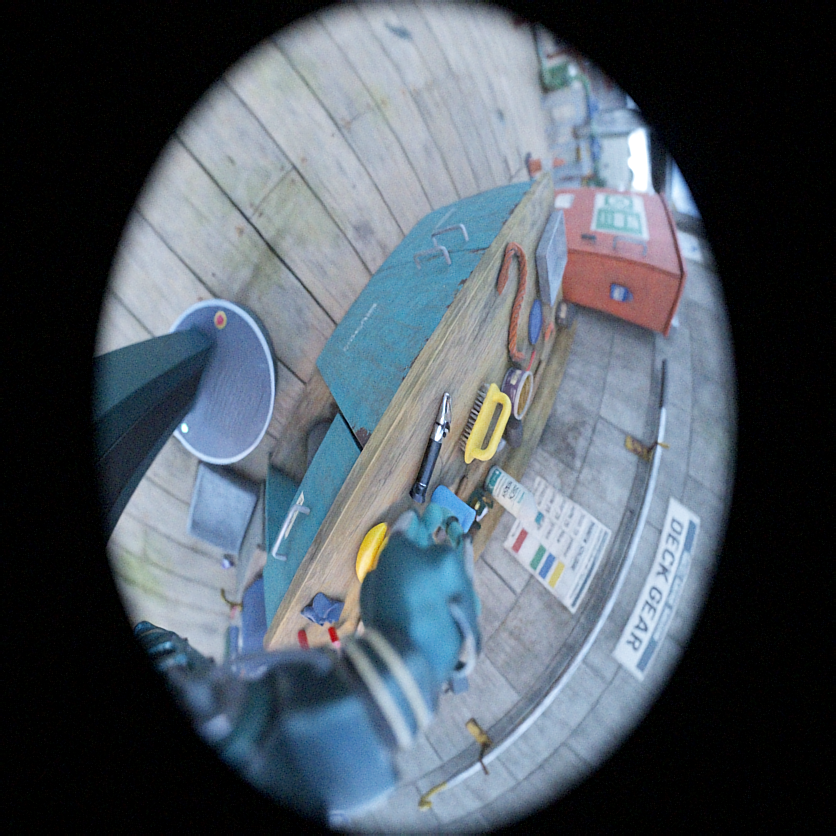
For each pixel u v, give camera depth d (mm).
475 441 426
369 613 103
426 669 67
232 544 803
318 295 843
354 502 307
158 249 252
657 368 427
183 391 310
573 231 590
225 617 852
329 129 525
